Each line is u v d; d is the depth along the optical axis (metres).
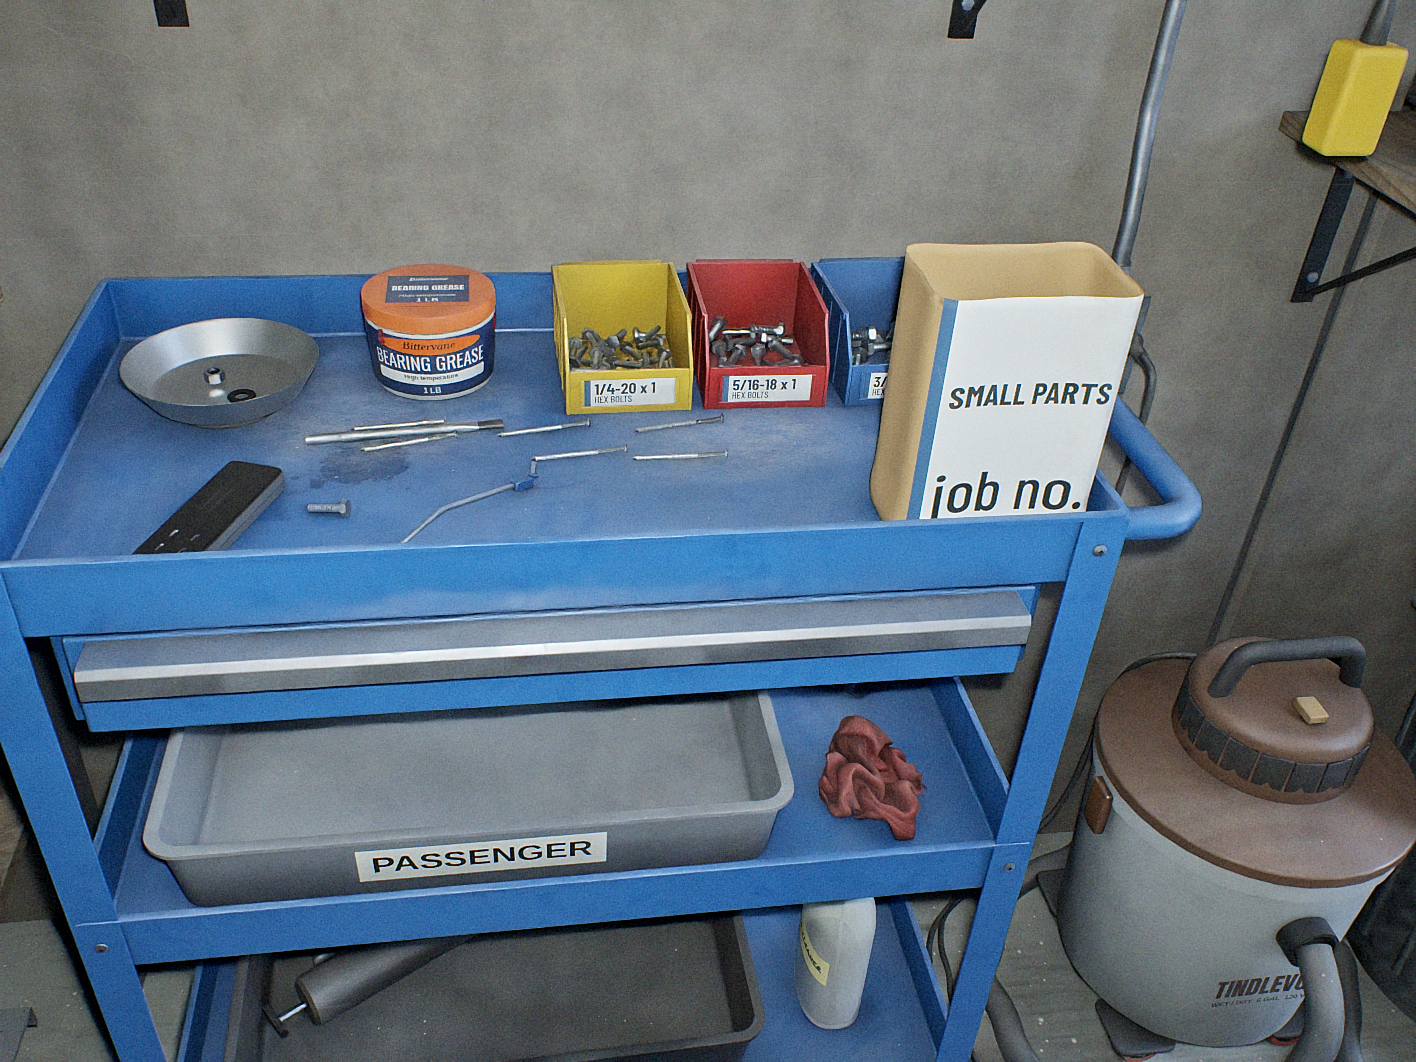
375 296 1.027
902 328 0.861
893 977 1.386
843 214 1.189
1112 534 0.868
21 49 1.003
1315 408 1.408
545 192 1.134
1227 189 1.235
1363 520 1.517
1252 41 1.152
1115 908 1.394
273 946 0.988
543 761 1.167
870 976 1.386
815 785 1.165
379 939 1.002
